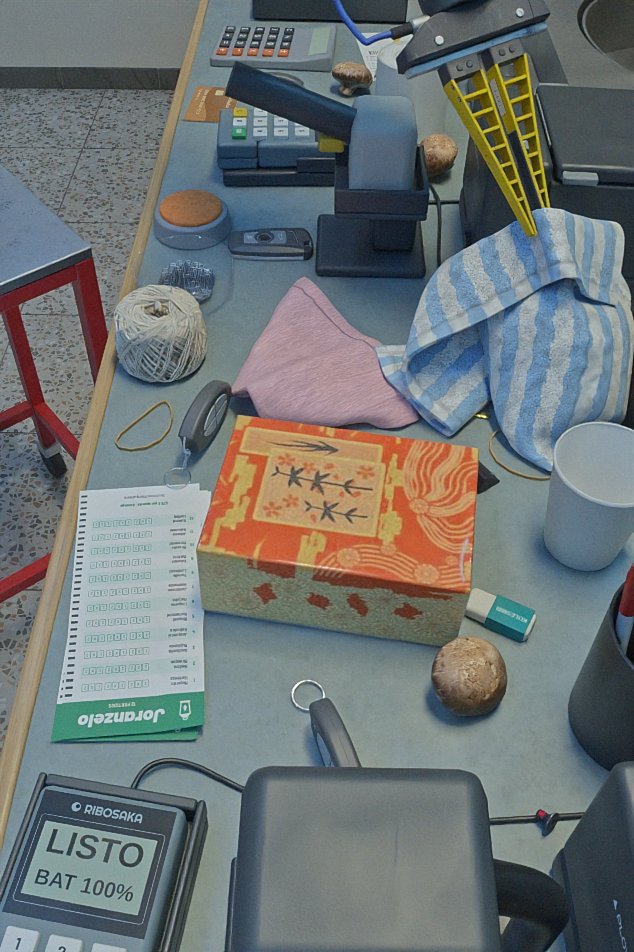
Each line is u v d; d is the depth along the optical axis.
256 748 0.530
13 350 1.619
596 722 0.506
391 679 0.561
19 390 2.030
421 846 0.293
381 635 0.576
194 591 0.598
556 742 0.535
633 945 0.359
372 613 0.560
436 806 0.302
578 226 0.646
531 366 0.662
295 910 0.280
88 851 0.445
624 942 0.370
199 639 0.574
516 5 0.607
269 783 0.307
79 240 1.152
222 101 1.053
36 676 0.559
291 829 0.297
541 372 0.658
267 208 0.905
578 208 0.740
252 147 0.905
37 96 2.961
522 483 0.669
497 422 0.711
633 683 0.460
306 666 0.567
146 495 0.649
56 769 0.519
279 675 0.562
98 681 0.553
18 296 1.119
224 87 1.079
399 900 0.282
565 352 0.648
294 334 0.750
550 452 0.677
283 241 0.845
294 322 0.759
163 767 0.521
